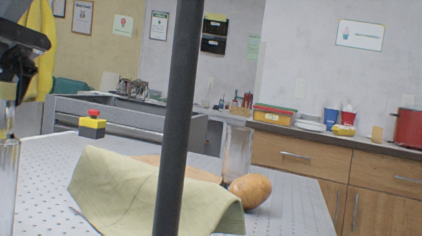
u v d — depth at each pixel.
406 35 2.544
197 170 1.199
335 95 2.641
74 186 0.720
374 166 2.213
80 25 5.645
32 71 0.585
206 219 0.625
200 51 5.325
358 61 2.605
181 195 0.266
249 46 5.191
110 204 0.685
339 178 2.252
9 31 0.515
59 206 0.731
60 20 5.710
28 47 0.541
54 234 0.615
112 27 5.560
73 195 0.718
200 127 2.048
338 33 2.622
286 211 0.950
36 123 2.472
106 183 0.692
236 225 0.644
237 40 5.220
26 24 2.072
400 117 2.318
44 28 2.242
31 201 0.734
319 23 2.643
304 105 2.682
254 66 5.189
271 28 2.706
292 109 2.627
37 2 2.127
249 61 5.200
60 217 0.683
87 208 0.698
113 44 5.568
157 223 0.264
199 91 5.350
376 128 2.287
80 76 5.686
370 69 2.593
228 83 5.266
